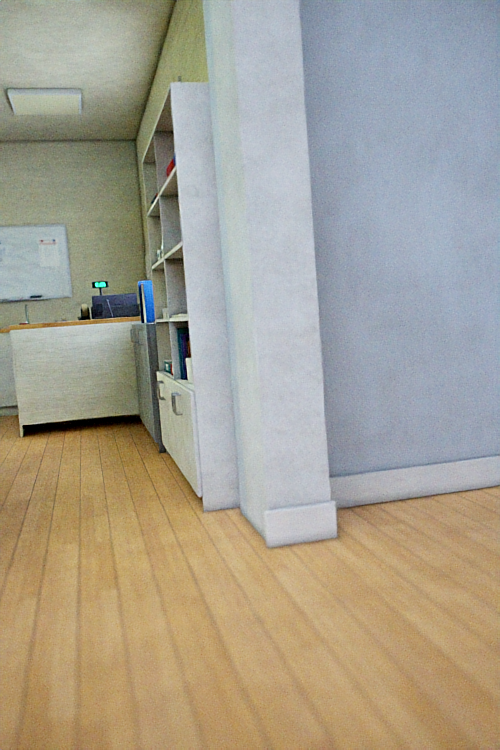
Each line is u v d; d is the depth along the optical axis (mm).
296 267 2630
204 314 3157
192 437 3227
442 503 3080
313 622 2007
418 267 3144
